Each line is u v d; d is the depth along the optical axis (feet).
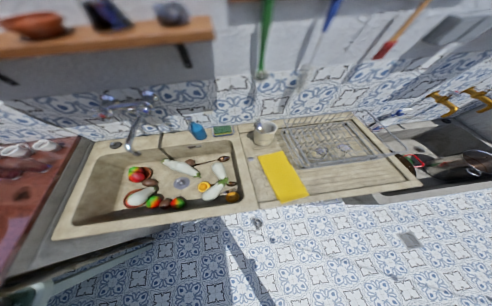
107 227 1.690
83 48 0.906
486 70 2.120
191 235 3.986
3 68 1.233
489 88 2.294
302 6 1.116
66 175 1.949
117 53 1.246
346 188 1.896
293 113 2.487
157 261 3.684
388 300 3.154
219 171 2.494
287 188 1.899
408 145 4.149
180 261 3.667
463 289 3.210
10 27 0.787
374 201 2.619
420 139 4.224
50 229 1.675
